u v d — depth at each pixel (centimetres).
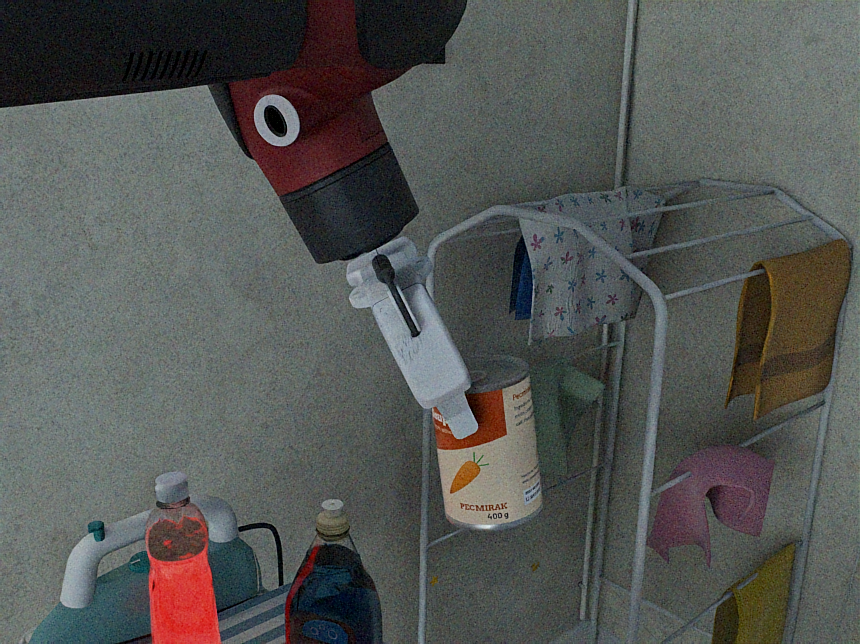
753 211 170.0
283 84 49.2
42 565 121.0
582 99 176.1
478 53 154.0
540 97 167.5
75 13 30.1
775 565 160.1
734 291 176.3
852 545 166.8
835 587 171.0
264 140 52.7
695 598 197.6
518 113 164.4
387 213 54.7
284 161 53.1
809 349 140.4
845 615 170.5
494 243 168.3
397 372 158.7
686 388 189.3
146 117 116.3
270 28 35.8
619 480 208.5
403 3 40.5
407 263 60.6
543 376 174.2
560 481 202.3
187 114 120.1
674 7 174.9
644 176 187.6
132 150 116.1
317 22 37.6
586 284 149.4
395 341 50.6
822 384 147.7
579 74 173.7
